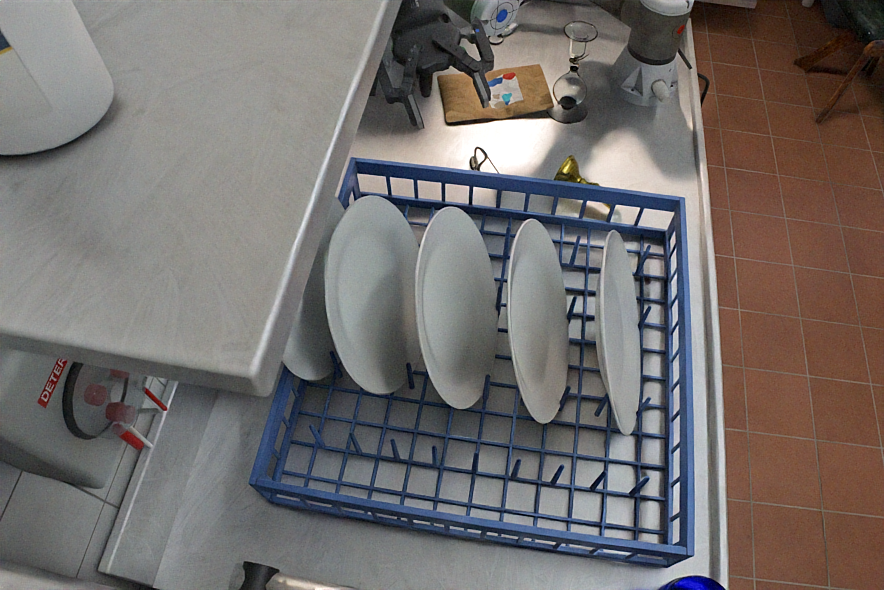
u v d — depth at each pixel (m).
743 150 2.292
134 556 0.690
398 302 0.871
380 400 0.865
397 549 0.761
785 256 2.039
